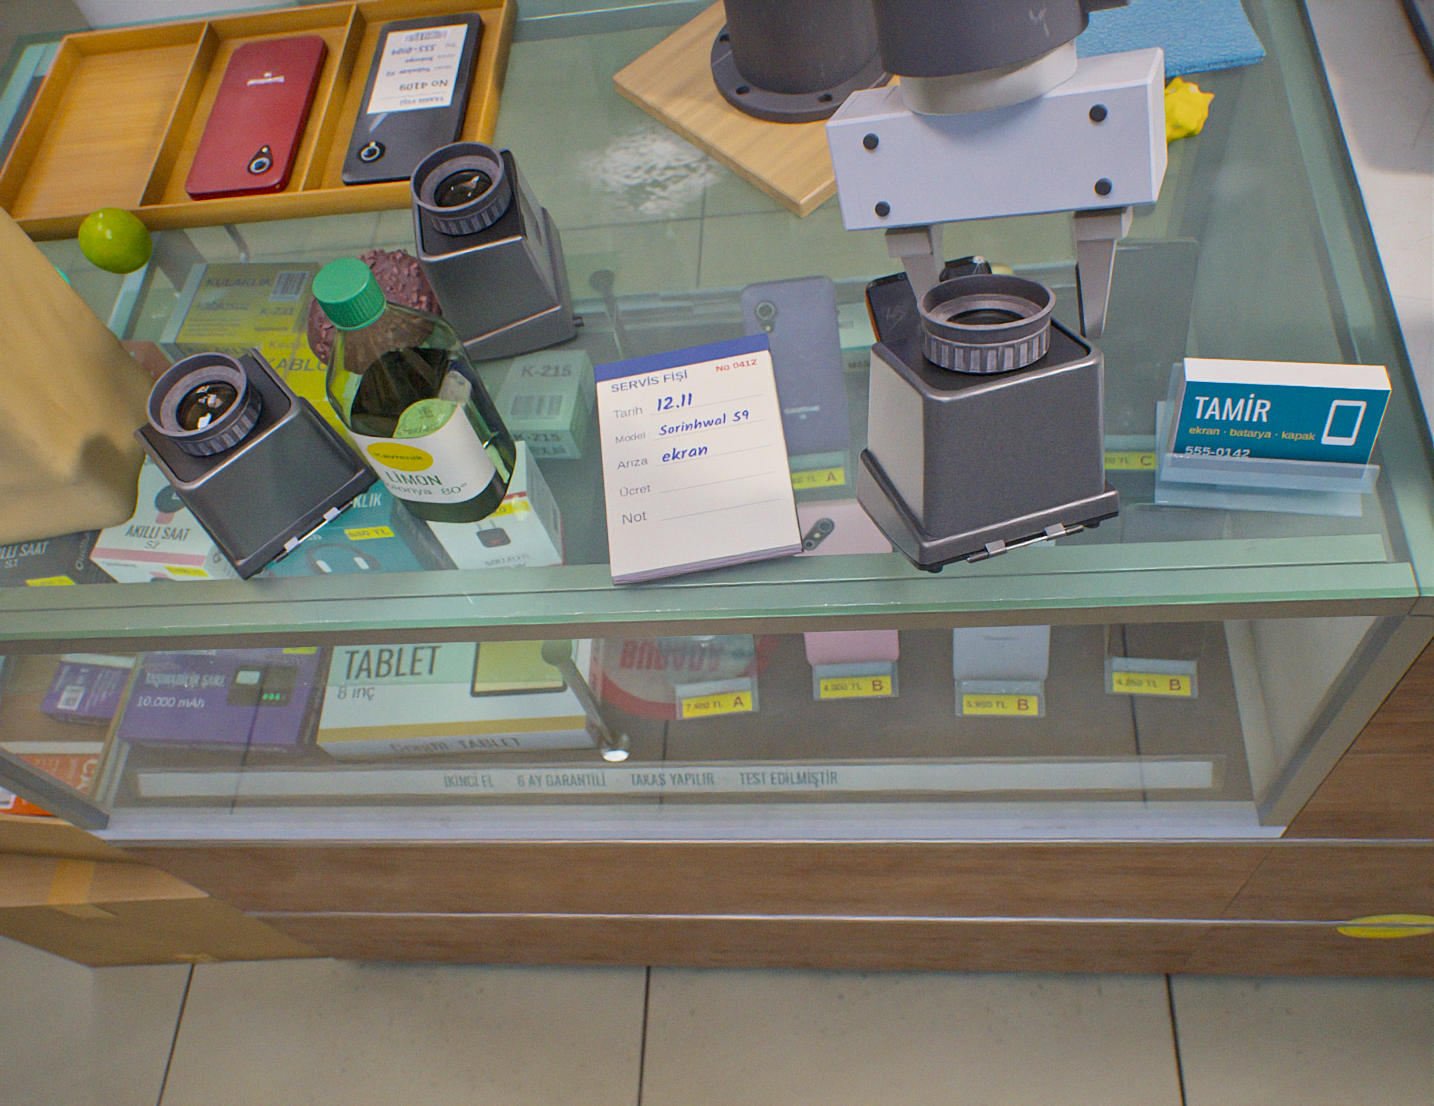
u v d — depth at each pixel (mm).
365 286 559
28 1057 1563
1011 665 947
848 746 970
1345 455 584
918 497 504
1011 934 1204
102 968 1606
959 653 948
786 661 1015
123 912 1368
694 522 652
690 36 843
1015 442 491
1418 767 775
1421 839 895
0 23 2760
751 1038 1433
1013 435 488
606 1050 1453
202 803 1038
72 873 1345
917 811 937
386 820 1005
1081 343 497
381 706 1008
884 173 481
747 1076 1413
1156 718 941
